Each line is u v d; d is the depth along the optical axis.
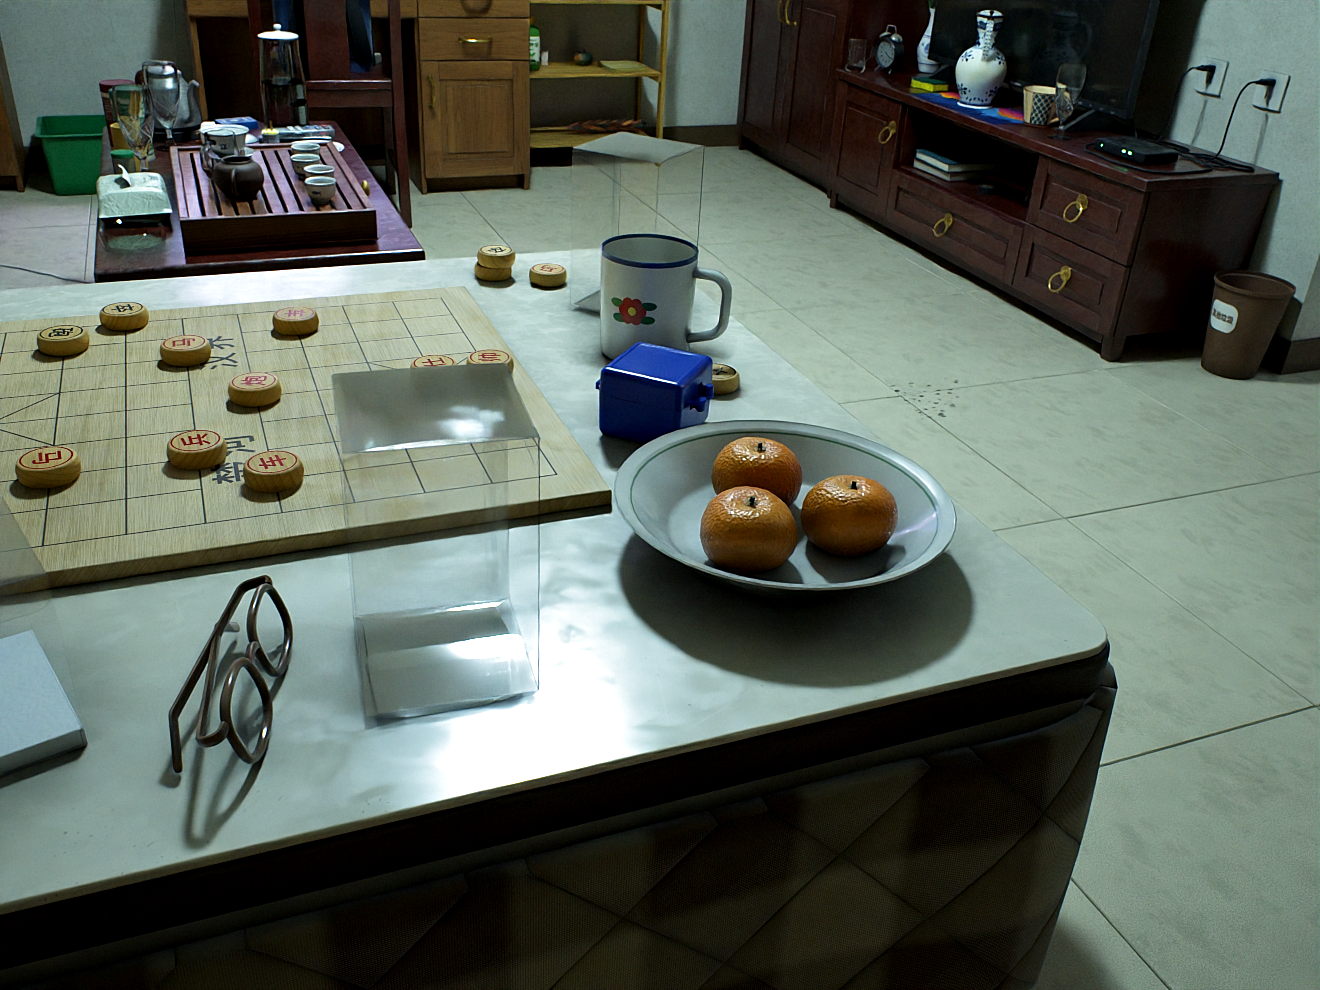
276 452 0.788
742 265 3.588
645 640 0.667
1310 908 1.453
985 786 0.662
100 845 0.513
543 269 1.189
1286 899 1.464
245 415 0.865
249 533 0.722
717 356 1.046
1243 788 1.639
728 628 0.681
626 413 0.874
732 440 0.832
